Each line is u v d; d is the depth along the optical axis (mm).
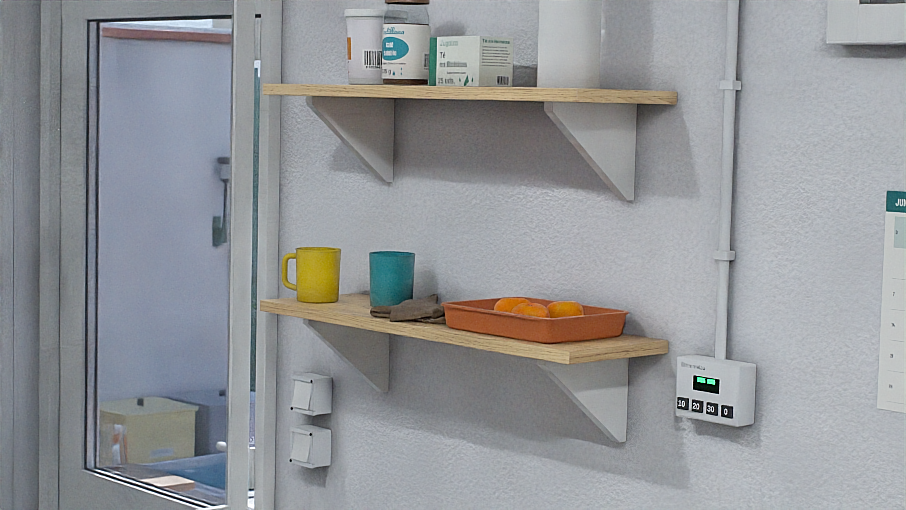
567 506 2917
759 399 2616
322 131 3357
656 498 2773
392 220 3216
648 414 2778
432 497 3165
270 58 3423
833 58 2496
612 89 2612
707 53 2663
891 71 2427
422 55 2967
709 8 2656
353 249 3302
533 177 2945
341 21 3302
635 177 2779
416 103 3155
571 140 2695
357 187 3286
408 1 2951
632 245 2789
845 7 2427
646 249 2768
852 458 2499
